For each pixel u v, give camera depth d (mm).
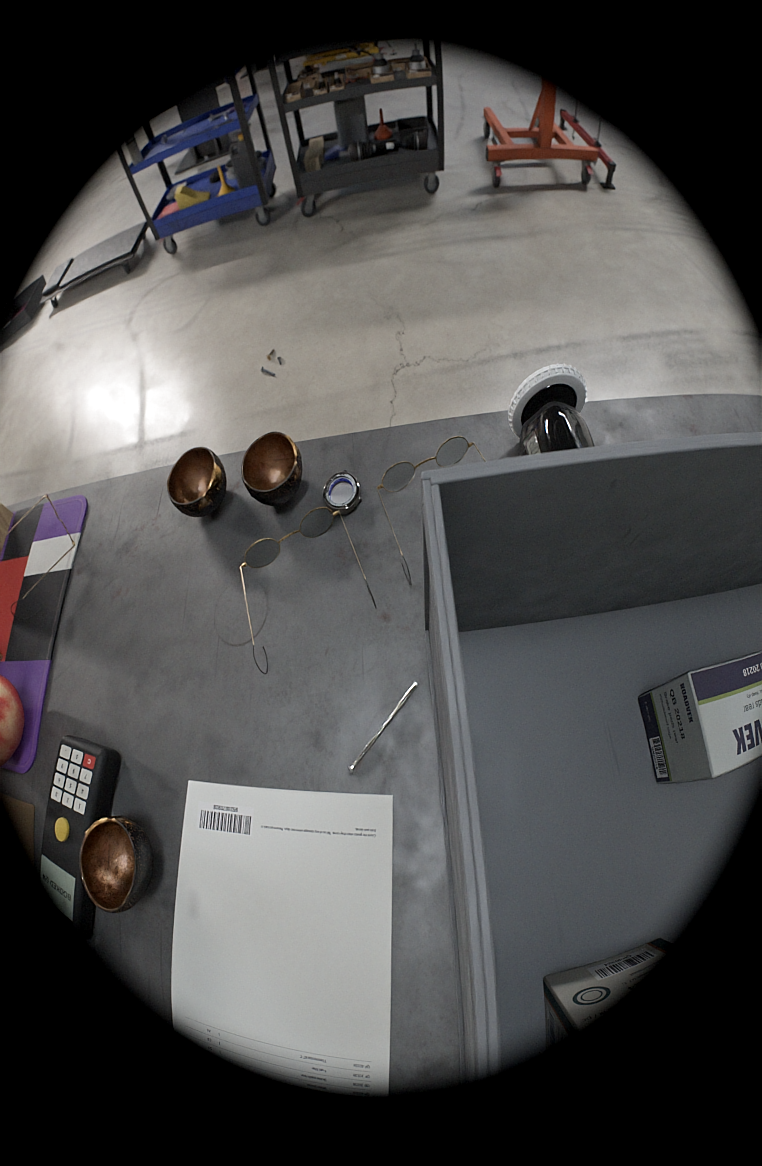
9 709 358
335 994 279
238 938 301
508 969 267
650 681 329
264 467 463
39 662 423
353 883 309
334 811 332
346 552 424
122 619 431
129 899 283
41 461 1767
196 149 2872
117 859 327
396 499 440
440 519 173
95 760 343
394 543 420
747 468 182
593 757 315
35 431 1873
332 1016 272
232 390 1713
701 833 277
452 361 1598
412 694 361
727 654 325
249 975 289
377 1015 269
